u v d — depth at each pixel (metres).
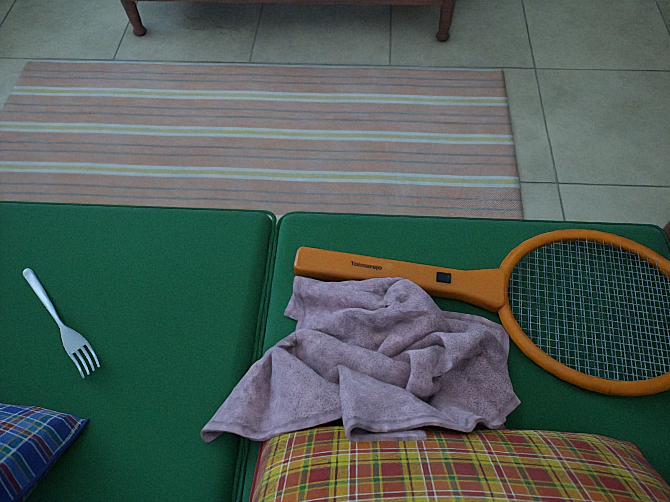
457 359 0.544
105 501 0.551
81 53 1.548
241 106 1.412
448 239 0.711
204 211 0.755
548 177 1.265
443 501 0.402
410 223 0.731
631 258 0.688
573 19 1.564
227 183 1.278
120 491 0.556
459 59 1.488
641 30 1.530
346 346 0.576
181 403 0.604
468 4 1.614
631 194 1.232
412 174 1.276
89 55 1.542
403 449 0.473
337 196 1.248
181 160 1.320
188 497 0.557
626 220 1.195
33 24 1.625
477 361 0.574
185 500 0.555
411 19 1.585
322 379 0.550
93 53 1.546
